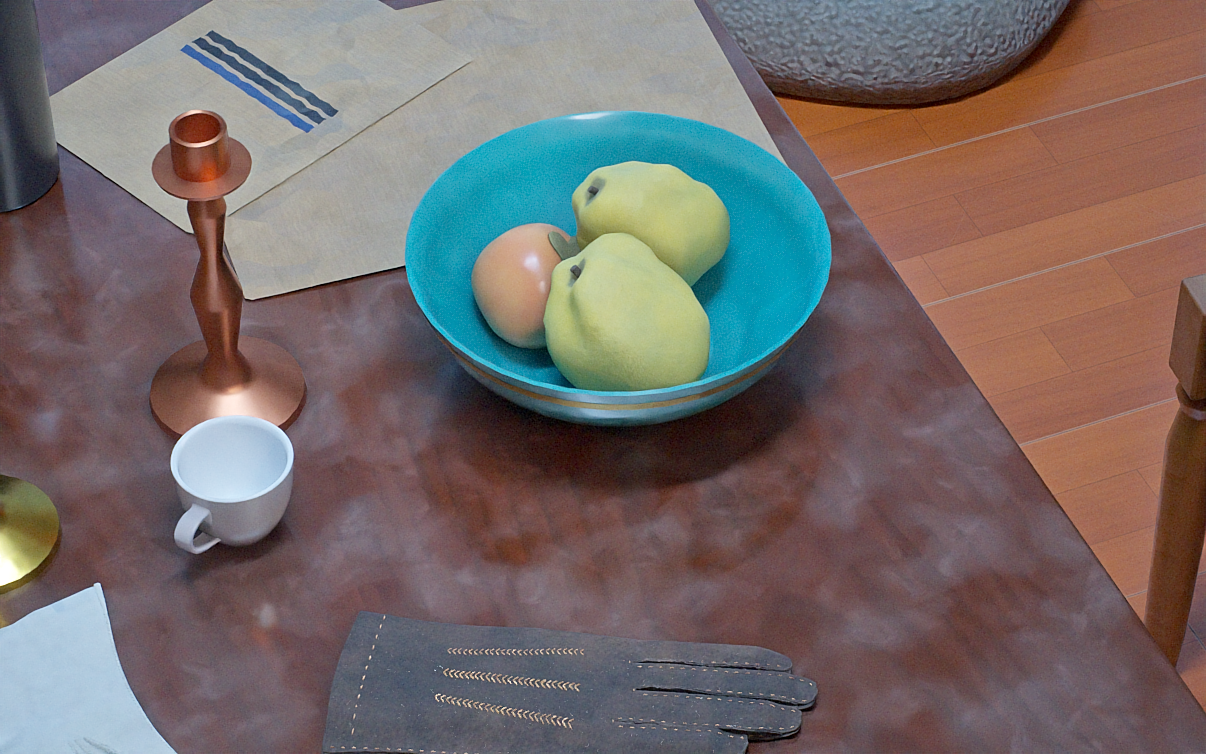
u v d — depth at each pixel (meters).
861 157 3.274
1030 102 3.333
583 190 1.959
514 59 2.177
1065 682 1.804
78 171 2.102
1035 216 3.213
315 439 1.935
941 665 1.813
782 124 2.133
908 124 3.310
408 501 1.900
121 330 2.000
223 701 1.796
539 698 1.781
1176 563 2.685
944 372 1.973
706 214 1.952
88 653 1.811
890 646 1.823
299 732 1.781
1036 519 1.889
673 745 1.762
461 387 1.965
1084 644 1.823
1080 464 2.979
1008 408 3.029
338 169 2.100
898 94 3.298
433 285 1.954
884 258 2.044
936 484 1.909
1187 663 2.815
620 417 1.870
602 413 1.865
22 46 2.005
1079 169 3.261
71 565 1.866
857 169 3.262
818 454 1.926
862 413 1.949
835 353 1.985
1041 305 3.125
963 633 1.829
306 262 2.039
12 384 1.968
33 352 1.987
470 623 1.835
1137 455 2.987
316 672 1.810
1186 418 2.586
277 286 2.023
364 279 2.031
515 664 1.797
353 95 2.150
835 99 3.315
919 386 1.965
